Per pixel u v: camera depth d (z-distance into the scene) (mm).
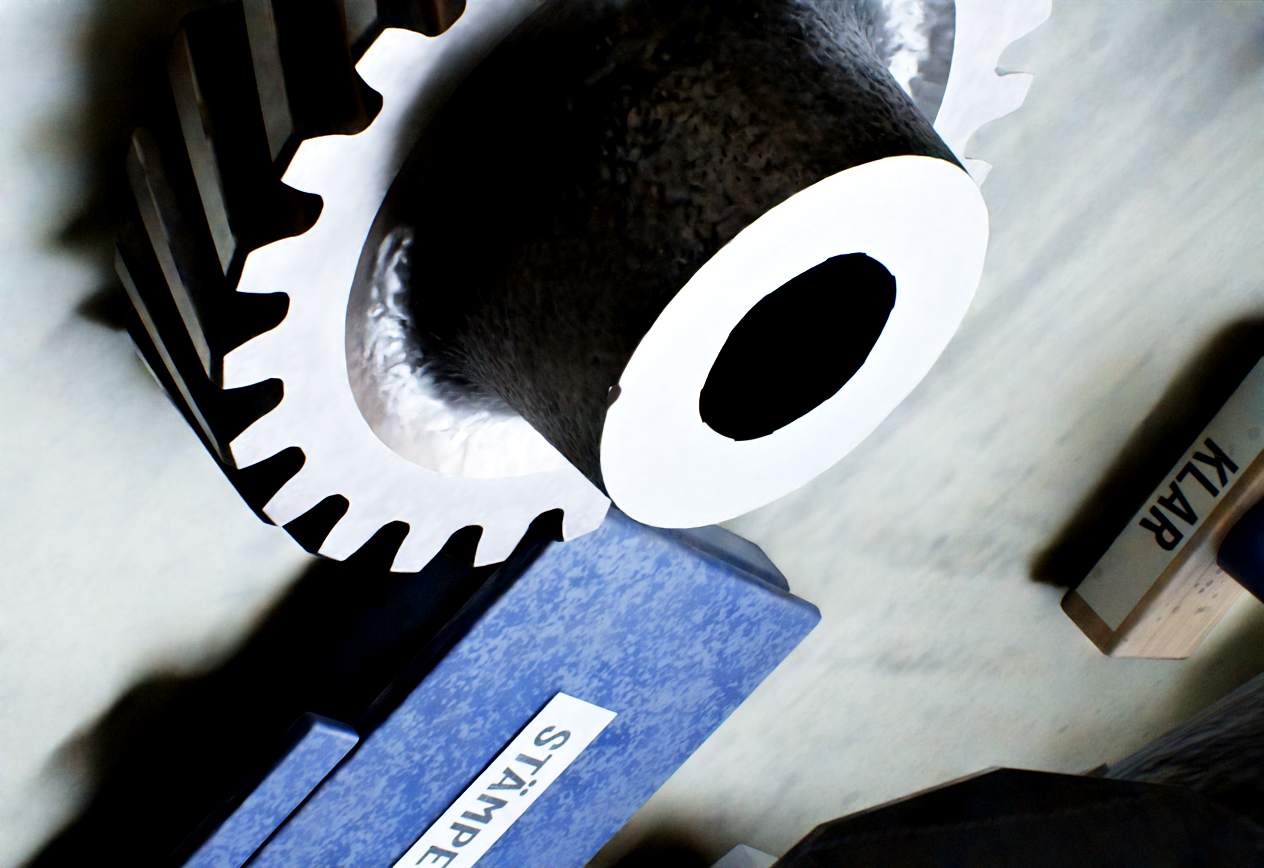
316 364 343
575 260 333
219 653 412
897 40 370
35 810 411
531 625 418
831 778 546
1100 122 451
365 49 314
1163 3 440
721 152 329
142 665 404
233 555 399
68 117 330
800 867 69
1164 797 72
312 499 360
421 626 415
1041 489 518
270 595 410
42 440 362
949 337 365
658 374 334
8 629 382
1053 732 588
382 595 417
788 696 515
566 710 438
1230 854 72
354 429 355
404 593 416
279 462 355
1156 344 508
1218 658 611
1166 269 493
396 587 417
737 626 451
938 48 374
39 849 418
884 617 516
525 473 382
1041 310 478
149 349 355
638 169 330
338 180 325
